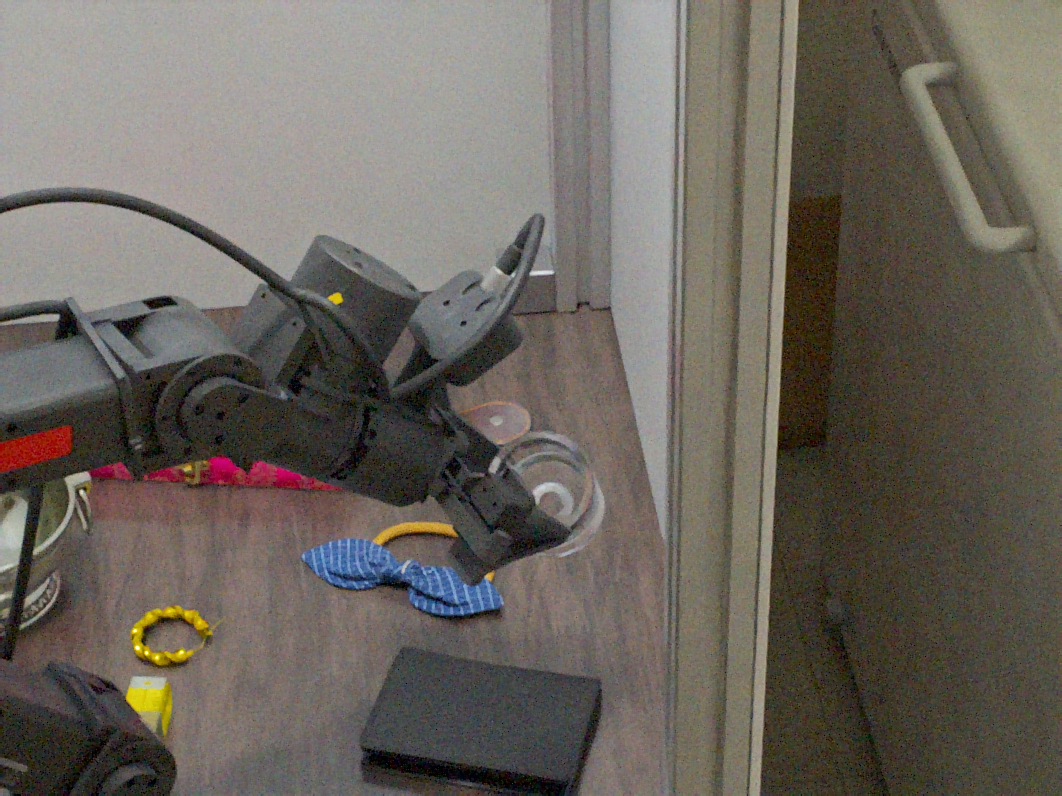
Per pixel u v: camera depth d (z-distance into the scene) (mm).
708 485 1136
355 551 1553
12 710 1187
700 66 997
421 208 1739
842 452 2375
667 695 1254
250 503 1598
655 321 1502
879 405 2183
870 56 2102
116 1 1614
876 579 2259
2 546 1546
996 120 1704
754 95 1008
